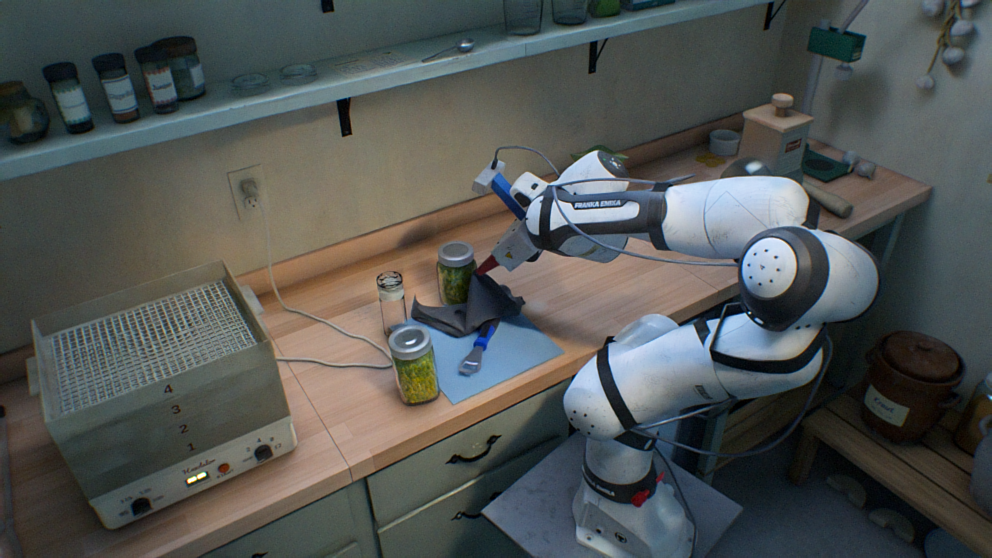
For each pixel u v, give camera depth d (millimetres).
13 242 1240
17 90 1048
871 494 2110
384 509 1276
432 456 1279
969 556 1916
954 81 1759
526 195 1220
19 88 1051
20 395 1303
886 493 2111
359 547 1310
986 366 1928
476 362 1326
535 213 1087
